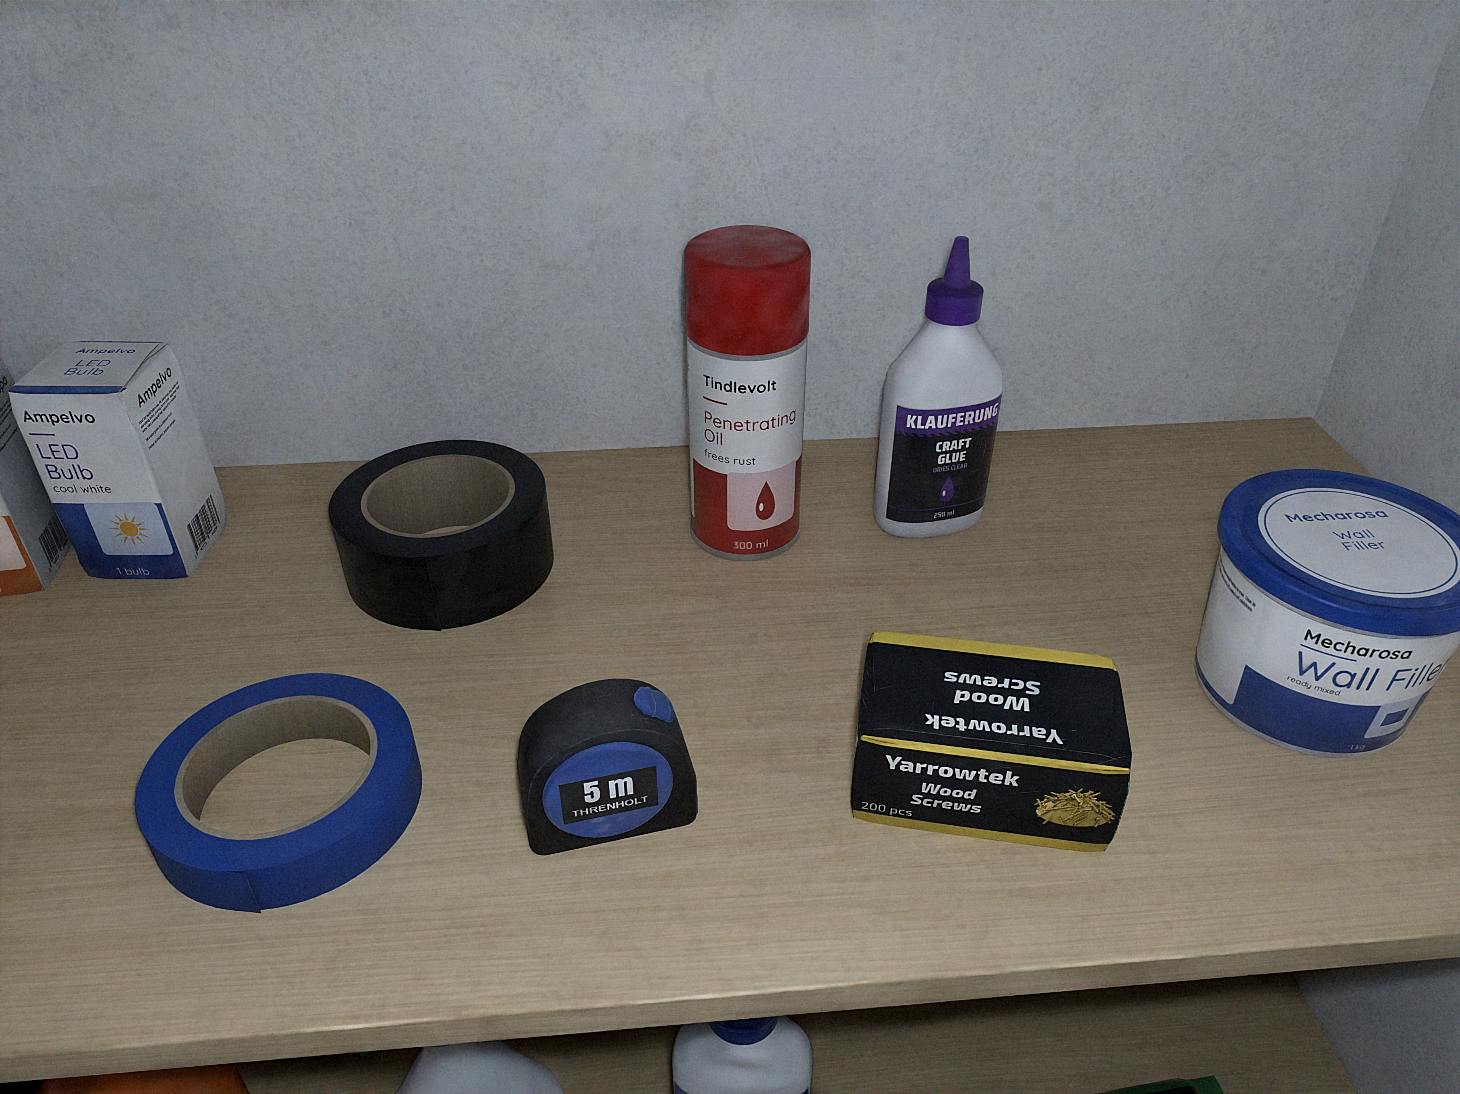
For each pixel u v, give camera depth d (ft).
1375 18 2.006
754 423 1.885
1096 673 1.563
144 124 1.916
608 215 2.087
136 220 2.011
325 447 2.321
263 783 1.613
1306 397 2.479
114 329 2.128
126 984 1.351
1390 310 2.238
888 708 1.506
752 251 1.781
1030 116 2.052
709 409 1.893
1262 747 1.677
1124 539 2.117
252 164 1.972
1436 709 1.745
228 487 2.257
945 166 2.092
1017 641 1.875
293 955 1.384
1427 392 2.144
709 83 1.964
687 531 2.135
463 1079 1.912
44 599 1.959
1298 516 1.659
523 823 1.555
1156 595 1.978
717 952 1.389
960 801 1.493
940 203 2.134
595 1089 2.470
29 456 1.951
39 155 1.930
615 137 2.004
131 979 1.357
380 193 2.023
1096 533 2.133
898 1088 2.474
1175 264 2.257
